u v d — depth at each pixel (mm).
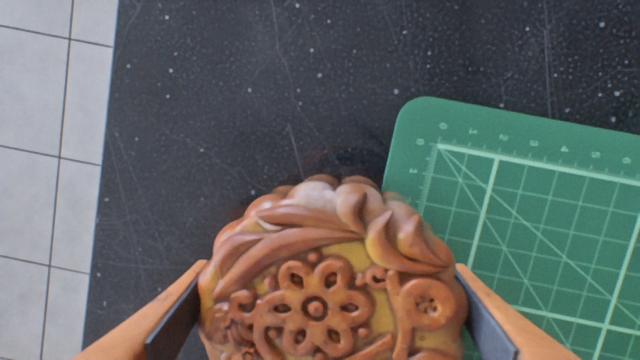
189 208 136
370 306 100
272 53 127
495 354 91
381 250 98
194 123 131
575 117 124
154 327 89
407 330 100
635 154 122
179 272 139
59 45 1042
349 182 109
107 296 142
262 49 127
